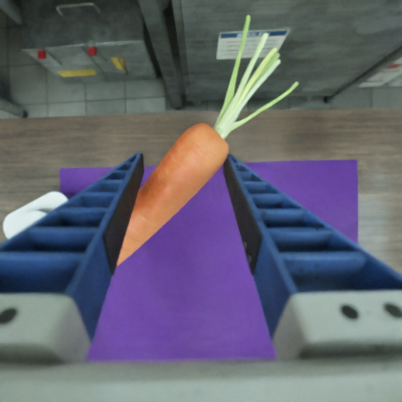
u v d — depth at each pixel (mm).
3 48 1173
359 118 443
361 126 443
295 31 572
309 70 771
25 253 74
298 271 78
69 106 1169
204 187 454
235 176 132
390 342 55
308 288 83
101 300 83
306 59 702
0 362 54
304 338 55
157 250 461
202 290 460
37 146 464
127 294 465
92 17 844
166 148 456
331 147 446
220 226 455
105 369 53
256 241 90
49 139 463
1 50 1173
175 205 150
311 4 486
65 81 1117
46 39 851
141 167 155
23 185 467
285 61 711
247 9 496
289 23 543
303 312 59
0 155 467
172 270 461
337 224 448
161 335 465
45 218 90
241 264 456
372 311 58
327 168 446
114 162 460
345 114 443
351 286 83
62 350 55
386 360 56
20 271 75
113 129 458
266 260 82
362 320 56
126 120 457
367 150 444
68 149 462
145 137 457
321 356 57
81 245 88
